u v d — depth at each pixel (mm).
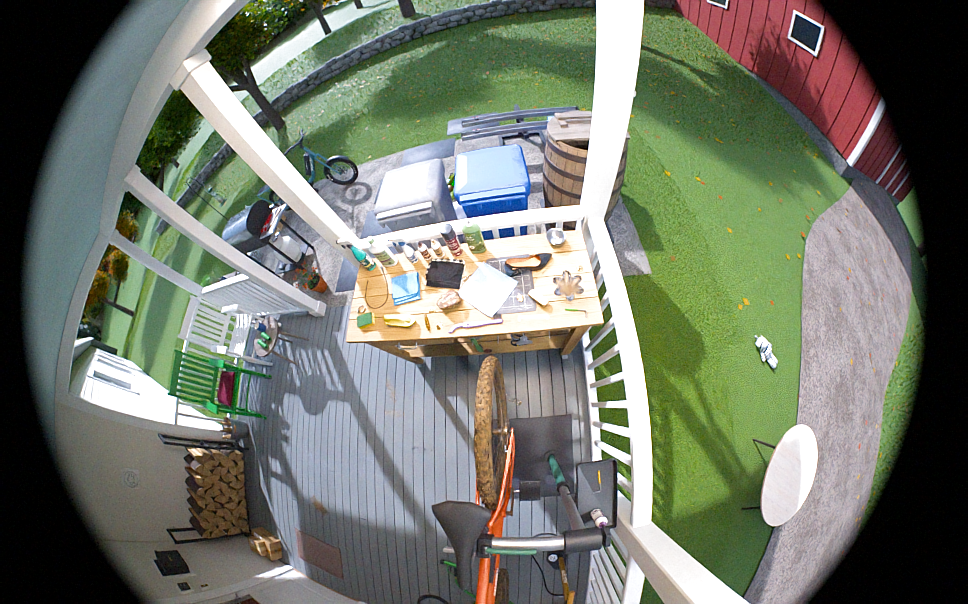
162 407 1587
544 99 3365
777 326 1324
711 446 1195
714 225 1890
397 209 1553
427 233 1351
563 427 1567
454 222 1342
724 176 2091
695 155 2313
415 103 4237
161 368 3204
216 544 972
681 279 1781
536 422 1624
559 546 426
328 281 2613
